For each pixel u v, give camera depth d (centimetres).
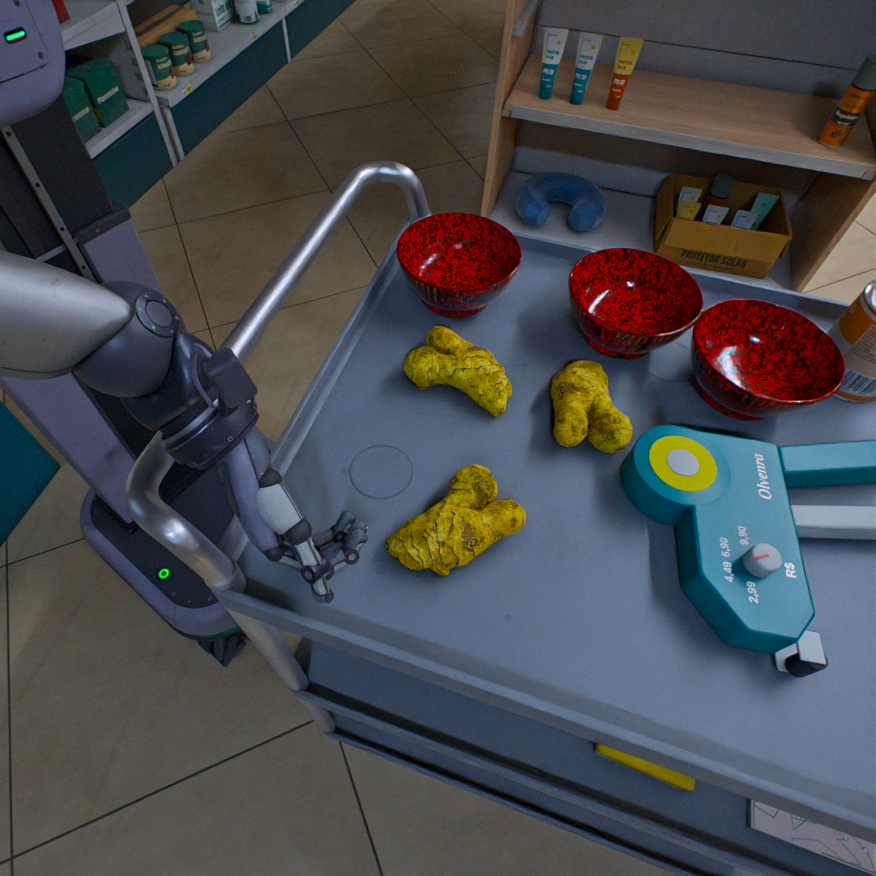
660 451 47.1
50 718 114.8
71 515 141.3
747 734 38.2
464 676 38.1
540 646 41.4
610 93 137.9
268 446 124.7
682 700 39.4
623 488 48.9
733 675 40.4
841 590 44.2
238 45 246.5
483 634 41.8
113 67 198.1
